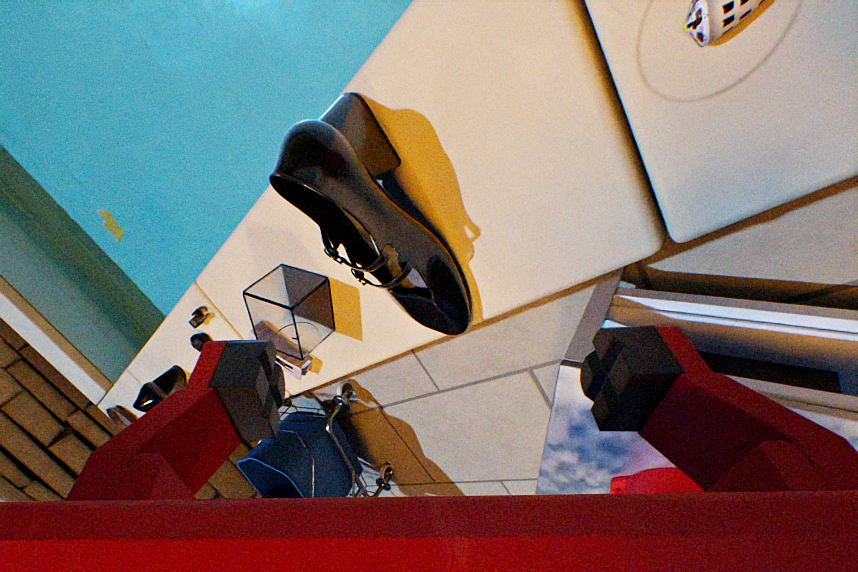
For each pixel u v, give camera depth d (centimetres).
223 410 8.8
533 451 127.1
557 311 93.4
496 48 28.8
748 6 21.4
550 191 32.9
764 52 23.1
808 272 67.4
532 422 119.5
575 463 72.6
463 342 112.9
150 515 5.6
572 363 61.0
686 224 30.0
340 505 5.5
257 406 8.8
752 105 24.6
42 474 181.5
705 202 28.6
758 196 27.1
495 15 27.7
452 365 120.6
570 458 72.4
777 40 22.6
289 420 157.9
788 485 6.0
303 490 140.3
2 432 174.9
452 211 38.0
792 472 6.2
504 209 35.6
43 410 185.1
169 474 7.2
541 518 5.2
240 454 239.5
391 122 35.6
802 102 23.6
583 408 64.1
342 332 56.9
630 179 29.9
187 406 7.9
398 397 143.6
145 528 5.4
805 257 66.4
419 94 33.1
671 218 30.3
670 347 8.2
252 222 51.8
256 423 9.2
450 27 29.3
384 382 142.0
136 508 5.7
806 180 25.5
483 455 140.7
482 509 5.3
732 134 25.8
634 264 79.4
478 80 30.5
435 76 31.7
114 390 130.9
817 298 69.0
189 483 8.7
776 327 62.1
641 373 7.9
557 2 25.9
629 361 8.1
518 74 29.1
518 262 38.0
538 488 82.1
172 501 5.8
